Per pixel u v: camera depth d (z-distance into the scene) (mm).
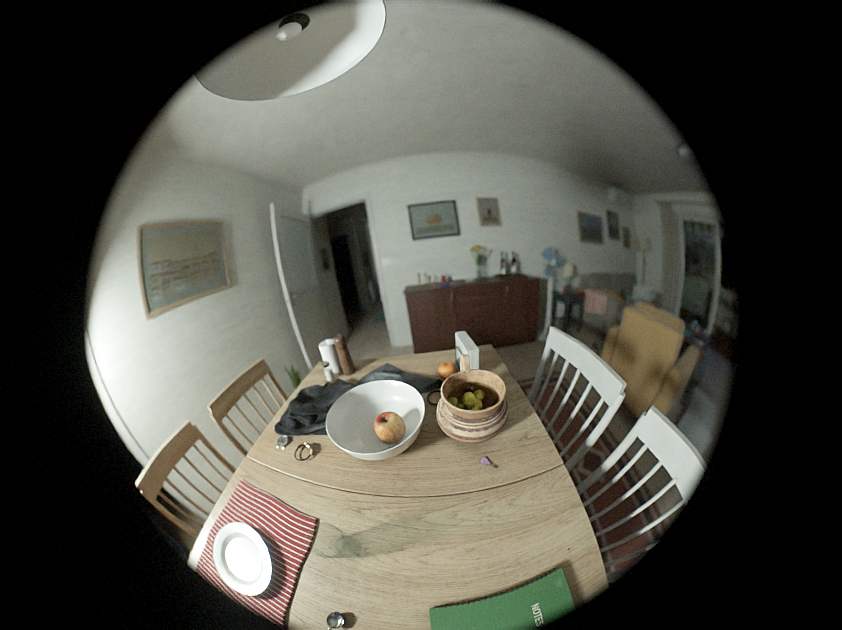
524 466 270
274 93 112
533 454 288
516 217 1952
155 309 338
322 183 1890
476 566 104
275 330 1547
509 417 411
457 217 2009
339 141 1157
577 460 305
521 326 1988
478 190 1877
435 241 2146
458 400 465
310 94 457
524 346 2038
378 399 529
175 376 452
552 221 1899
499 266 2197
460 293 1903
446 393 389
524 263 2152
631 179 863
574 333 2010
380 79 488
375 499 261
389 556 142
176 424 353
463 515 209
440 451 364
